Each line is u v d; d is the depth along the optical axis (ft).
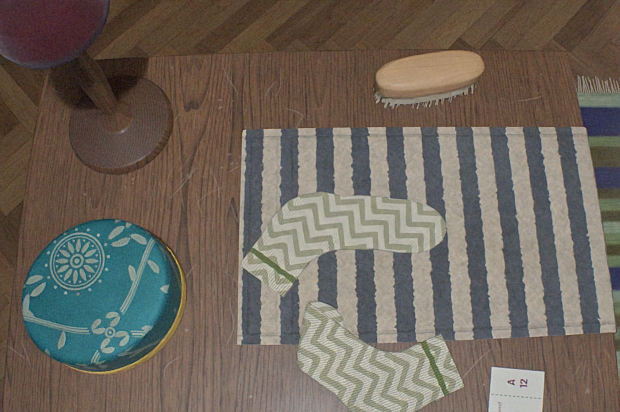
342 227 2.292
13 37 1.640
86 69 2.024
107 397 2.136
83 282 2.042
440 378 2.113
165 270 2.055
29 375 2.166
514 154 2.379
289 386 2.134
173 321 2.144
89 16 1.688
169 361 2.173
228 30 6.100
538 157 2.372
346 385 2.117
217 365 2.164
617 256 5.219
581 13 6.068
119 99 2.438
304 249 2.269
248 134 2.440
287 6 6.171
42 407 2.127
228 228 2.326
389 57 2.542
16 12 1.638
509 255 2.251
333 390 2.115
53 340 1.983
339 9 6.140
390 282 2.234
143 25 6.160
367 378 2.122
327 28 6.070
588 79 5.808
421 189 2.344
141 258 2.065
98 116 2.414
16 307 2.250
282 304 2.221
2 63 6.090
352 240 2.276
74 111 2.456
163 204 2.365
